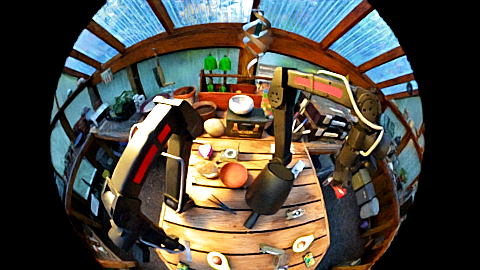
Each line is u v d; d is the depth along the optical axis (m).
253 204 0.336
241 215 0.382
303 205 0.403
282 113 0.327
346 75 0.672
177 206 0.269
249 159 0.570
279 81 0.269
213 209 0.392
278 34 0.565
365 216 0.634
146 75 0.808
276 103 0.311
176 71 0.833
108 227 0.449
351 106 0.151
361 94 0.122
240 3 0.378
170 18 0.414
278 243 0.294
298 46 0.608
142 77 0.813
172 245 0.160
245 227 0.325
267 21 0.326
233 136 0.657
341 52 0.564
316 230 0.308
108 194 0.089
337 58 0.585
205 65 0.689
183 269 0.181
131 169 0.124
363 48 0.327
